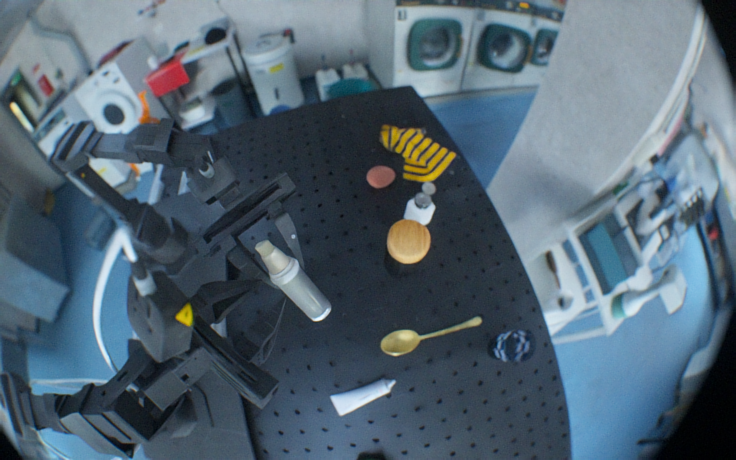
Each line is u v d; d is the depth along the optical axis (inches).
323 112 36.11
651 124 10.88
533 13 54.76
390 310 20.47
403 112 34.36
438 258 22.50
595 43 15.03
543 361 14.85
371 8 69.29
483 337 17.70
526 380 14.35
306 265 23.69
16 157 62.26
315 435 14.69
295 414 15.92
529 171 36.17
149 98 68.69
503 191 45.37
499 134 77.32
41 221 60.23
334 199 27.49
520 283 19.65
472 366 16.47
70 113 48.62
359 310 20.80
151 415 4.57
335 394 16.81
